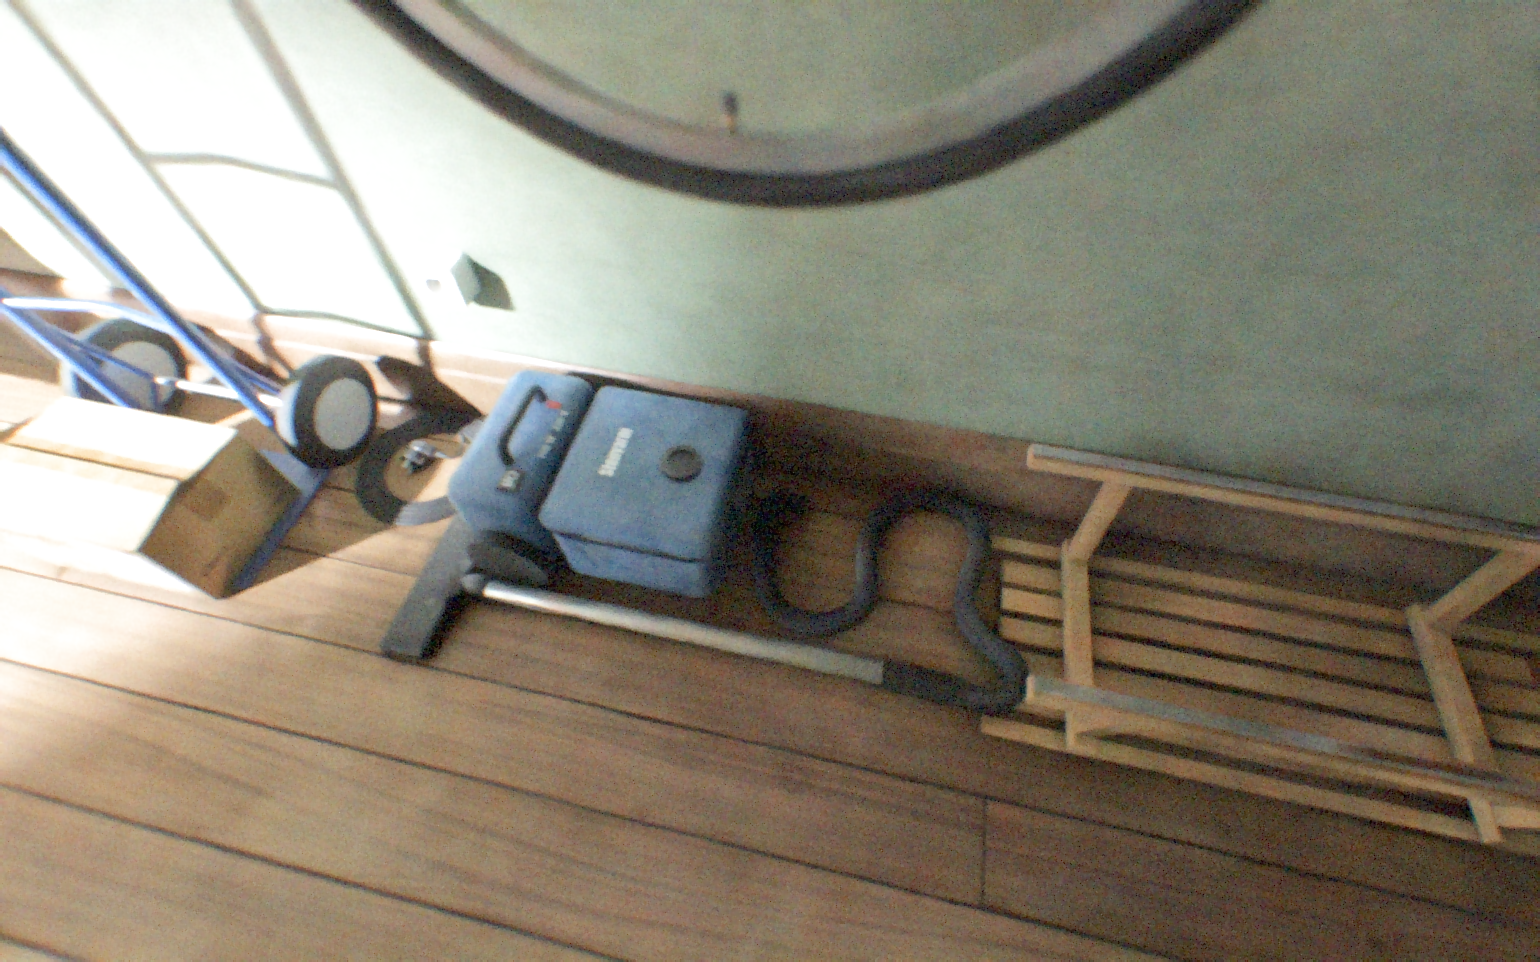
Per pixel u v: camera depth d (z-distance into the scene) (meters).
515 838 0.879
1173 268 0.764
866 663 0.975
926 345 0.936
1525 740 0.938
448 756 0.938
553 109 0.468
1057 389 0.948
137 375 1.205
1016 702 0.937
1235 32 0.578
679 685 0.995
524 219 0.912
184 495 0.982
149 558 0.948
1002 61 0.635
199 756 0.937
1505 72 0.560
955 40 0.629
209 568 1.040
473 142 0.832
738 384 1.088
